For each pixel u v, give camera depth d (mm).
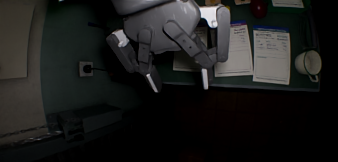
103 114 582
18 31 253
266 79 354
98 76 736
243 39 386
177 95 1381
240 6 372
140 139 1052
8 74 239
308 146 610
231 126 1088
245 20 370
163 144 1404
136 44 599
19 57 281
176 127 1420
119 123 814
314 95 610
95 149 661
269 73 347
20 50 280
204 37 464
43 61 430
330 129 451
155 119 1241
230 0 388
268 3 299
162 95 1417
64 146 469
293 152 711
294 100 742
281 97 817
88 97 678
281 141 803
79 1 543
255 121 960
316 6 352
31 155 299
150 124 1174
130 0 75
